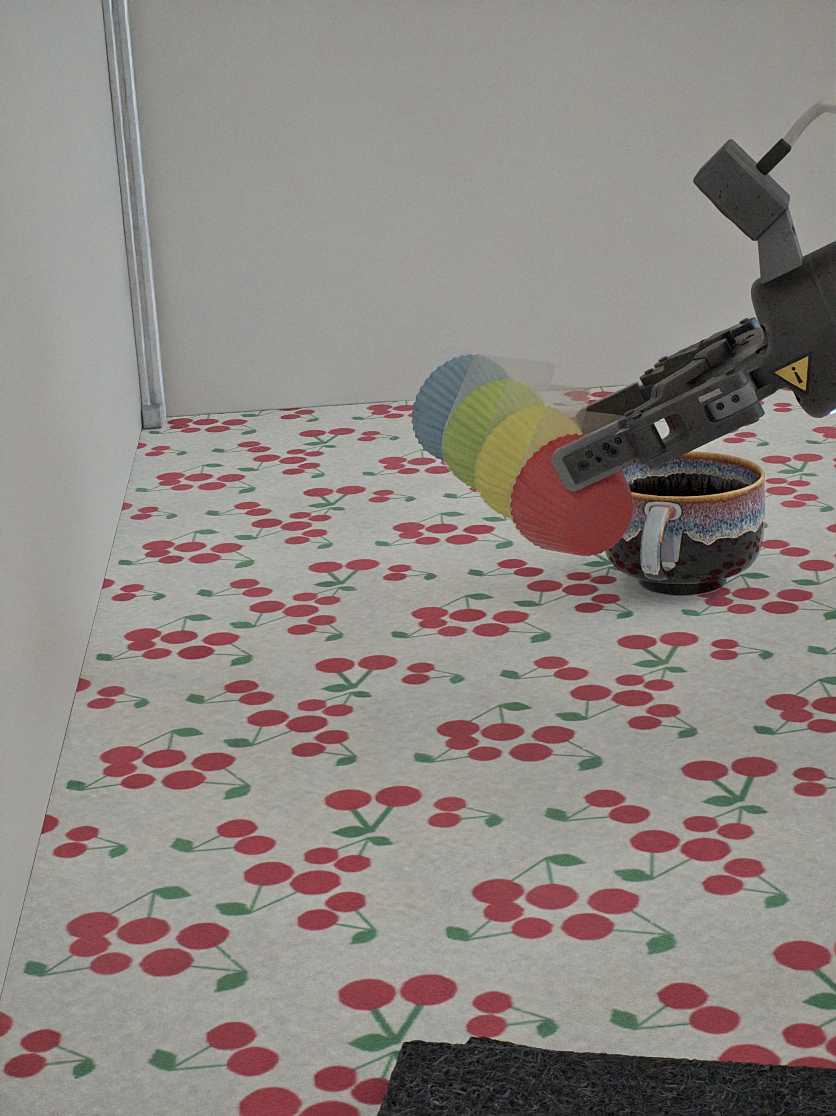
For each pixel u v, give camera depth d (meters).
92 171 1.377
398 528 1.334
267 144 1.614
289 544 1.312
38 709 0.924
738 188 0.864
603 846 0.860
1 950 0.771
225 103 1.600
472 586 1.209
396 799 0.918
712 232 1.669
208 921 0.813
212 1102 0.685
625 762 0.945
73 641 1.077
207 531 1.351
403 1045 0.692
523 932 0.790
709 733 0.973
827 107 0.868
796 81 1.632
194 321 1.658
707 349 0.895
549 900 0.815
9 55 0.985
